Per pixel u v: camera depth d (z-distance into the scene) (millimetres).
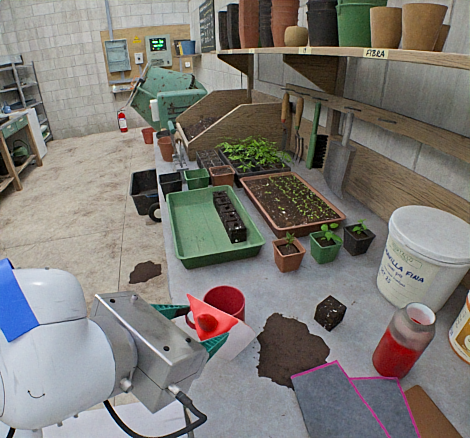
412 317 451
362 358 506
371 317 586
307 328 573
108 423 503
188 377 271
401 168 798
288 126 1453
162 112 1912
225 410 439
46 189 3337
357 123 999
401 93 769
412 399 423
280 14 928
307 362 501
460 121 607
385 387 450
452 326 517
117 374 218
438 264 484
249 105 1341
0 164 3206
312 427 398
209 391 468
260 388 470
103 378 205
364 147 950
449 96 620
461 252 477
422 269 514
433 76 650
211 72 3176
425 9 381
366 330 559
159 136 1488
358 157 988
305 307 622
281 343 535
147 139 4634
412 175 761
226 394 463
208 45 3027
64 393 175
